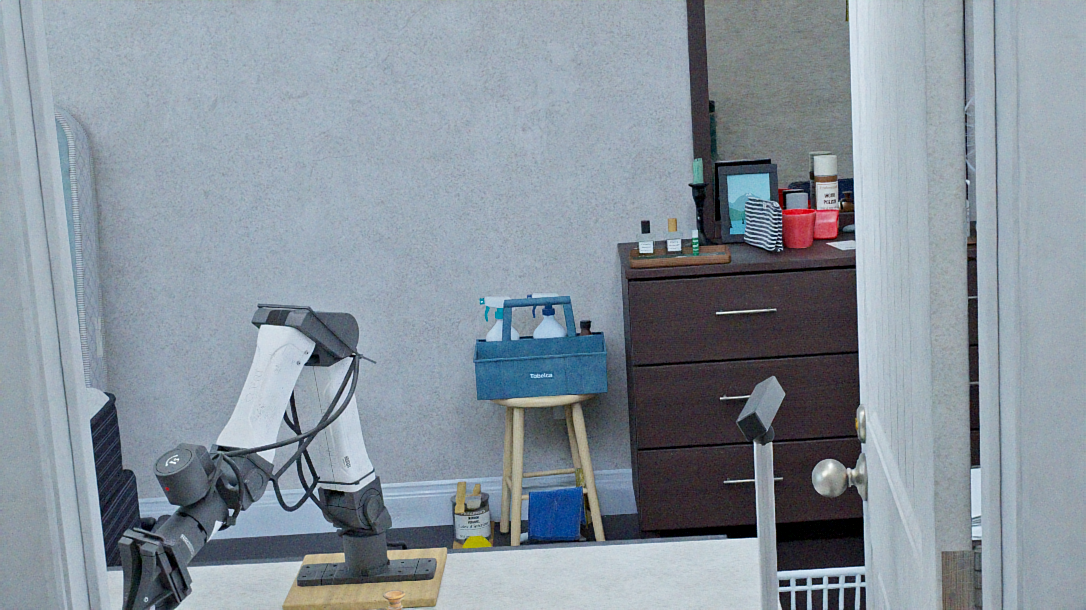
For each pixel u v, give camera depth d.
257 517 5.385
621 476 5.377
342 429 2.546
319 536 5.361
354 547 2.612
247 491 2.361
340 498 2.587
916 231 1.738
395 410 5.340
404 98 5.162
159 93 5.153
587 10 5.119
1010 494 1.576
